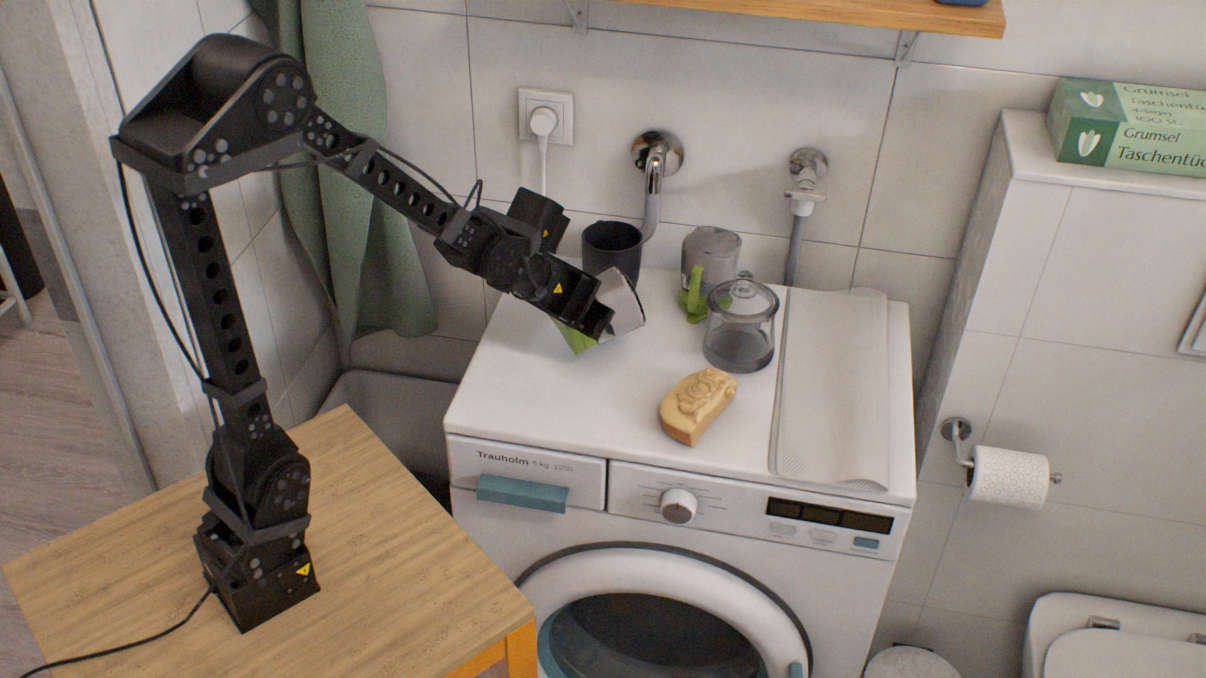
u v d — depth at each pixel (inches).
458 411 53.09
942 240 60.51
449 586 44.00
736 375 55.72
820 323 59.03
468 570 44.67
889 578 53.25
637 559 54.81
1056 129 51.15
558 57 58.18
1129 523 62.29
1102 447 59.13
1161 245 50.68
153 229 50.85
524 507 55.54
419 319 67.63
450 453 53.81
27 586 43.54
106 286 50.97
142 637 41.74
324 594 43.55
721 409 53.17
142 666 40.73
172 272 53.53
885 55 54.39
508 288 48.82
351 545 45.58
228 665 40.84
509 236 46.07
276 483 39.39
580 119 60.33
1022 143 51.78
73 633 41.82
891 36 53.71
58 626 42.06
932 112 55.81
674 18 55.43
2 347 107.68
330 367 75.21
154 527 46.13
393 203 39.85
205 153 30.84
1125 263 51.67
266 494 39.35
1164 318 53.16
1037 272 52.97
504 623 42.63
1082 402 57.46
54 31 42.32
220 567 41.06
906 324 59.47
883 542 51.46
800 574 54.44
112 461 95.56
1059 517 63.12
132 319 52.07
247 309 61.72
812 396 54.33
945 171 57.78
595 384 54.91
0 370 104.91
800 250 62.88
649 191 60.41
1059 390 57.27
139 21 47.68
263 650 41.40
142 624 42.22
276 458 39.58
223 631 42.04
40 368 105.28
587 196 63.52
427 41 59.18
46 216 48.20
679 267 65.44
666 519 52.28
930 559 67.67
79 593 43.32
